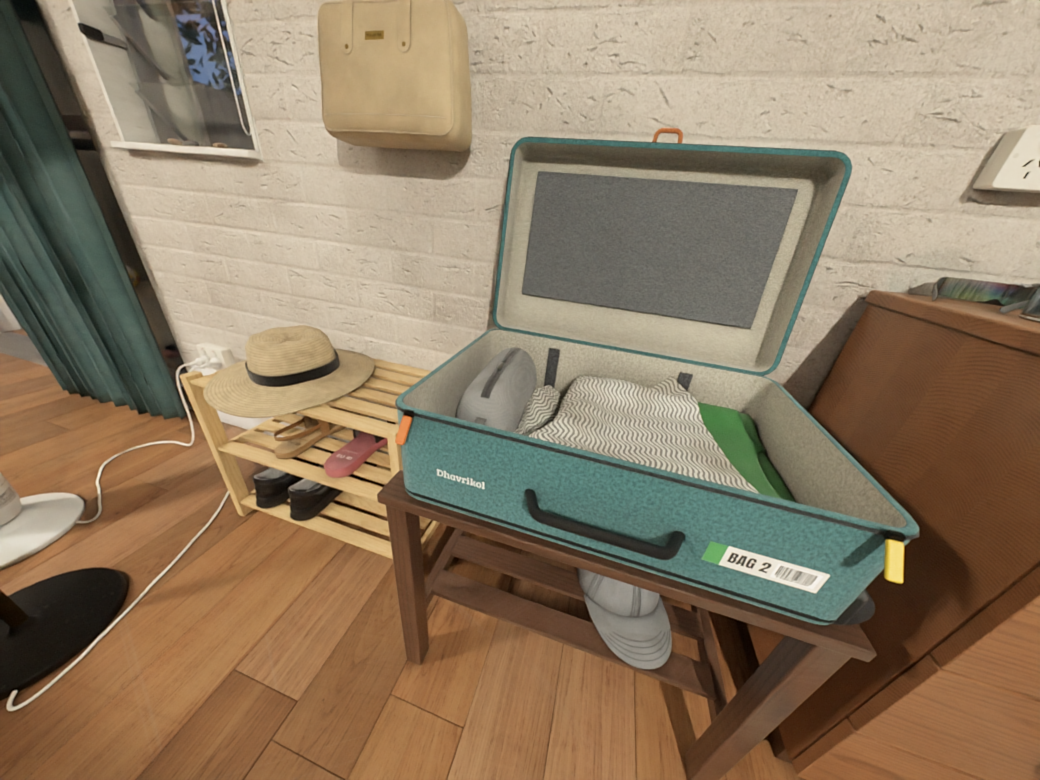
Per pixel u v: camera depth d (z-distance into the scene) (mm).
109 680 632
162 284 1127
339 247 873
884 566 279
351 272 895
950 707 399
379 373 893
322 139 768
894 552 277
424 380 458
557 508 386
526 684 684
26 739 558
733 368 603
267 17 694
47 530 861
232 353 1178
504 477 389
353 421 688
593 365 670
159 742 568
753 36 512
